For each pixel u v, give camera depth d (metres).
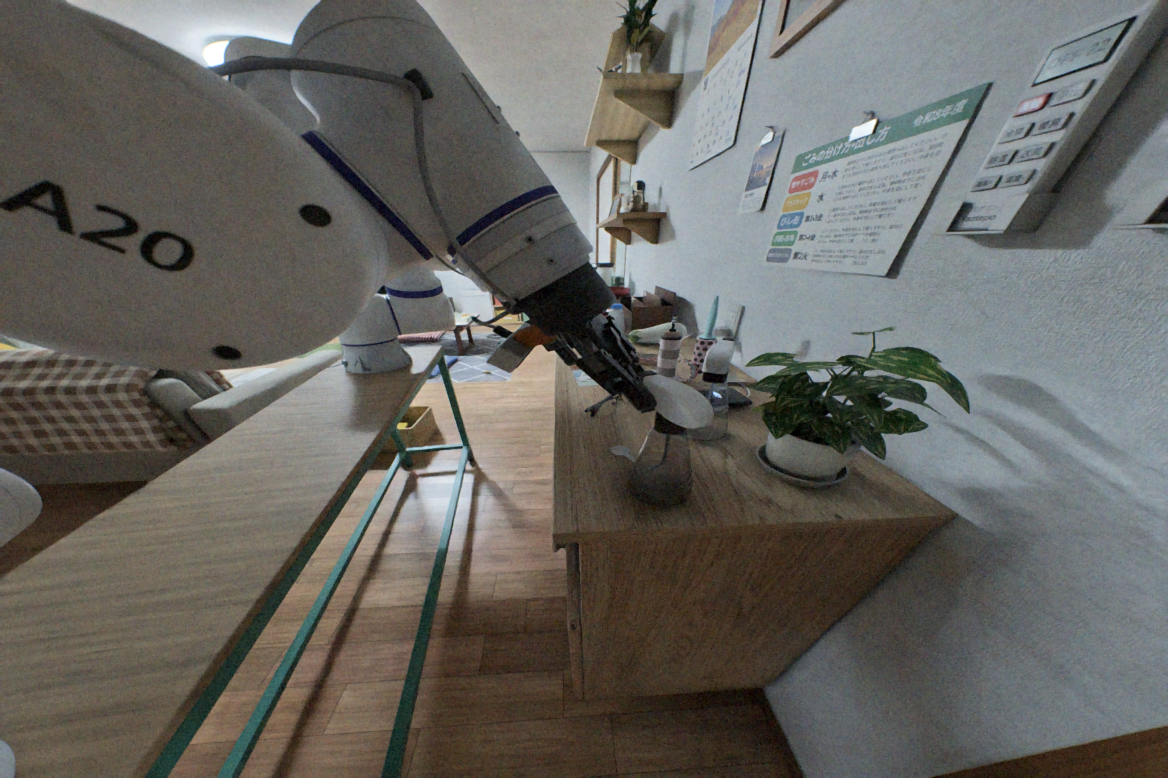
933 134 0.377
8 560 1.197
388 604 1.037
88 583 0.400
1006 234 0.323
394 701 0.814
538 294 0.265
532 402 2.387
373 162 0.194
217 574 0.410
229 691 0.835
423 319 1.070
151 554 0.438
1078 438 0.284
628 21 1.061
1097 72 0.249
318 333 0.108
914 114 0.396
